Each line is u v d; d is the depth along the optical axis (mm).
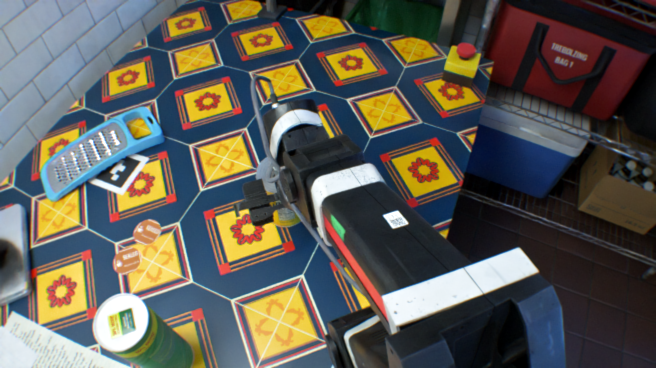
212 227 692
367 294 262
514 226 1541
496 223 1549
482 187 1647
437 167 767
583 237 1376
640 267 1429
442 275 204
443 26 999
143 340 416
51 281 627
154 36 1015
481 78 917
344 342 440
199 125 827
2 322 580
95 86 906
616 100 999
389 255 238
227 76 915
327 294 627
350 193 305
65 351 561
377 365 315
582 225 1541
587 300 1362
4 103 814
